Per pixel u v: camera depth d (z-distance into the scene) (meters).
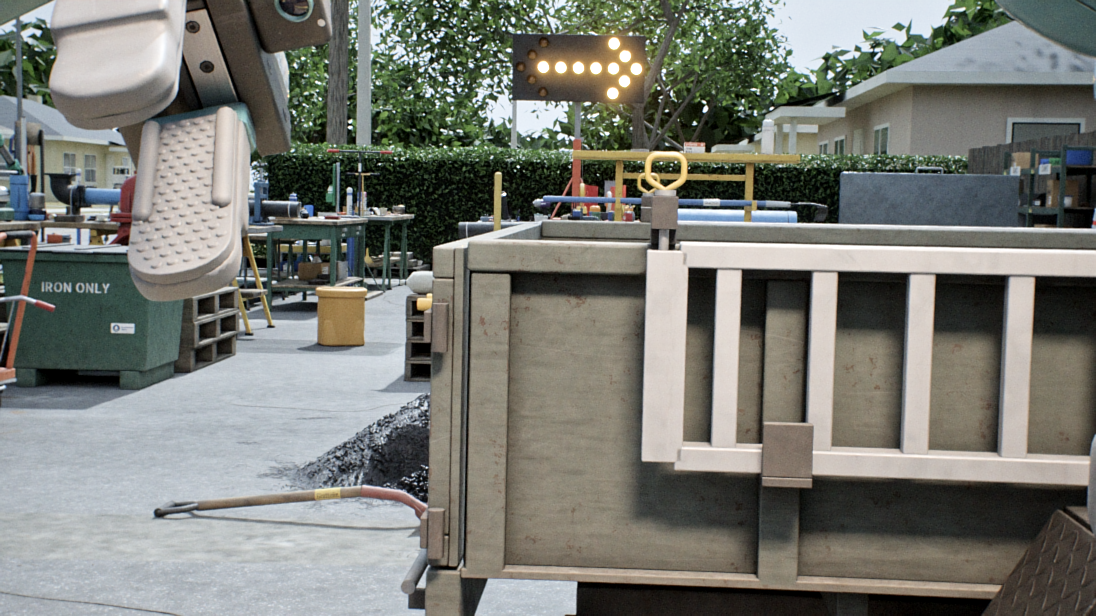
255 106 0.457
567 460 1.884
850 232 3.344
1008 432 1.782
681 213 10.942
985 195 10.640
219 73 0.449
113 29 0.373
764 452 1.773
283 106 0.473
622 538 1.888
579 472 1.884
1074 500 1.858
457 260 1.845
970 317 1.848
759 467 1.795
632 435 1.877
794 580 1.855
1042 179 15.784
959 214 10.653
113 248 8.160
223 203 0.407
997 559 1.868
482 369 1.854
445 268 1.847
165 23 0.374
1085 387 1.847
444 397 1.859
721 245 1.778
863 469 1.789
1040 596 1.706
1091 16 0.743
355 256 15.497
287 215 11.359
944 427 1.859
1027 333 1.772
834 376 1.860
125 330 7.860
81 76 0.358
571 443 1.882
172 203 0.413
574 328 1.871
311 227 12.961
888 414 1.861
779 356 1.836
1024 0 0.746
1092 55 0.777
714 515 1.880
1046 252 1.761
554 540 1.892
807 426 1.768
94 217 11.395
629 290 1.864
